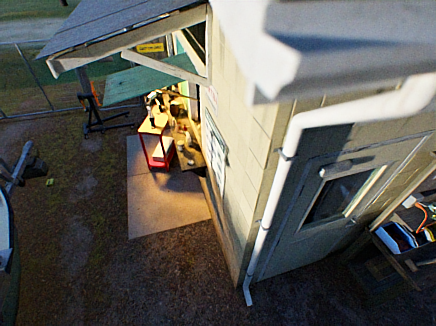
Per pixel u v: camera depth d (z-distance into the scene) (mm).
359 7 353
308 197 1516
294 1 320
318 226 1946
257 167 1215
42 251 2867
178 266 2751
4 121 4987
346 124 1099
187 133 2989
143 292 2538
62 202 3419
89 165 4003
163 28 1415
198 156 2852
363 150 1317
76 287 2568
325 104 959
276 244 1950
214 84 1714
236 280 2399
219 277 2663
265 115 1004
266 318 2369
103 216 3250
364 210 2036
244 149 1358
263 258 2104
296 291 2559
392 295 2066
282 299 2499
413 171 1753
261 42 332
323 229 2056
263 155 1109
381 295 2189
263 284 2611
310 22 346
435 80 433
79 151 4274
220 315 2385
